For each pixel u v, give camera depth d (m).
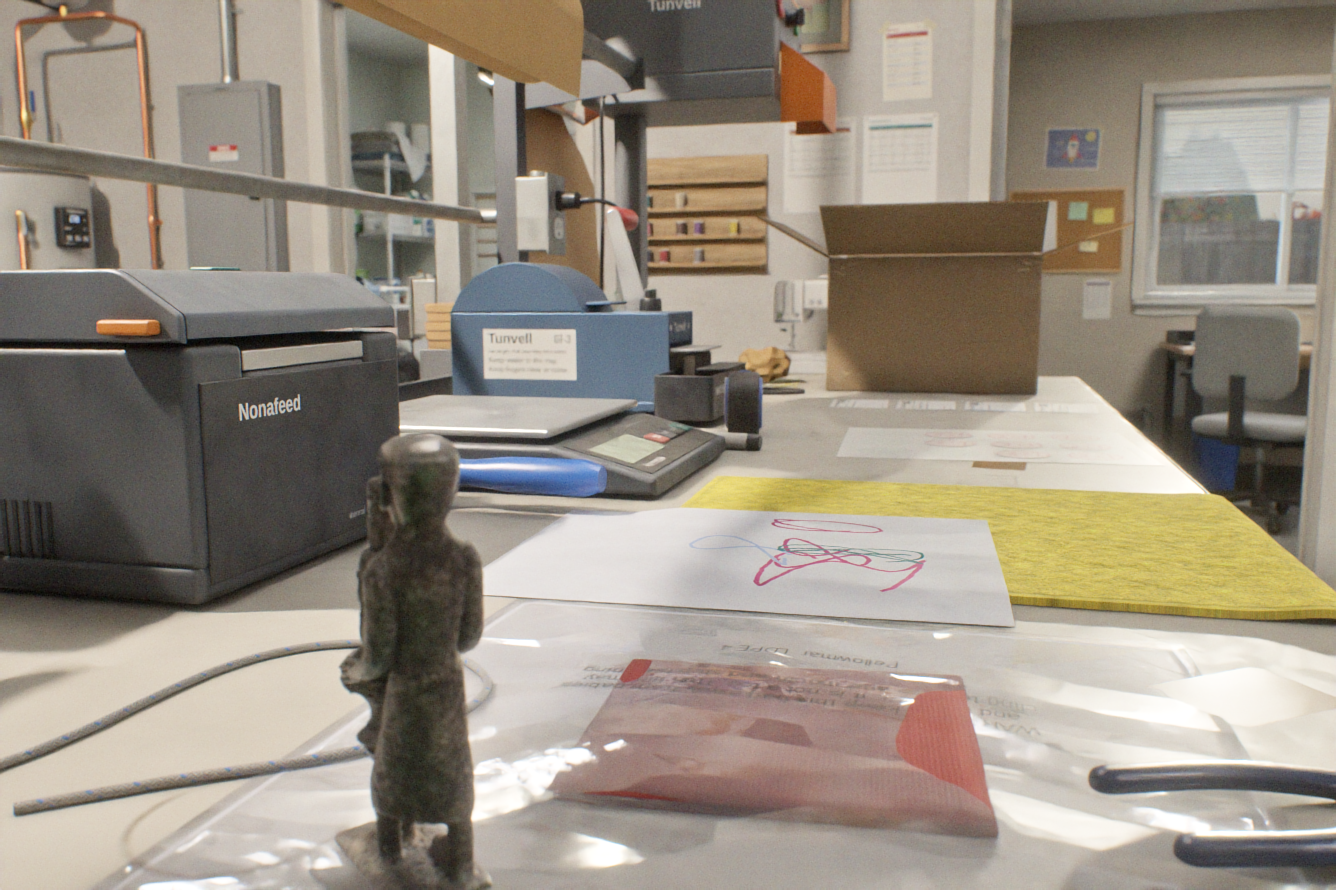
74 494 0.541
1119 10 5.607
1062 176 5.943
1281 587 0.542
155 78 3.936
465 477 0.772
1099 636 0.488
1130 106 5.810
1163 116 5.790
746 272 3.455
